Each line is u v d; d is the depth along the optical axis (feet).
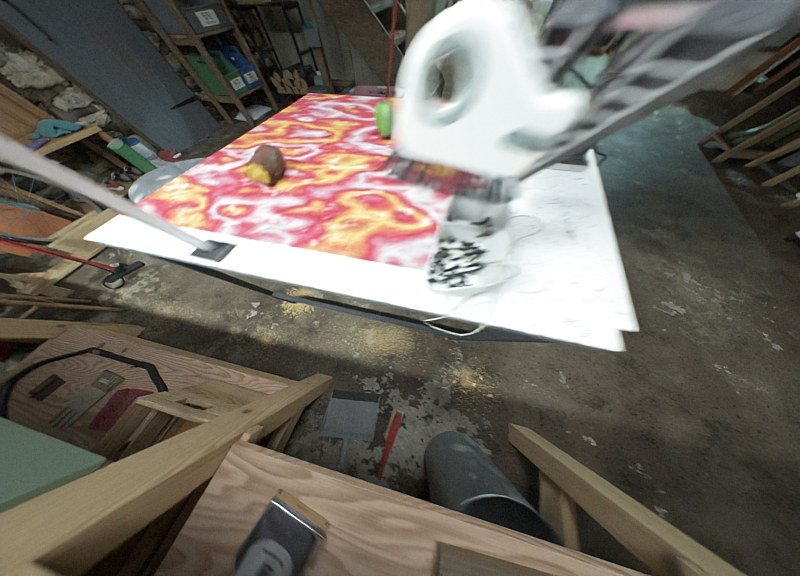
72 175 0.604
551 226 1.152
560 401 2.641
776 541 1.986
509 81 0.330
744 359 2.842
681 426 2.472
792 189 4.682
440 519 0.947
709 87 7.491
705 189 4.764
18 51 3.778
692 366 2.813
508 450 2.398
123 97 4.986
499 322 0.866
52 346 2.425
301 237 1.156
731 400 2.596
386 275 1.008
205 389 1.882
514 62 0.309
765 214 4.290
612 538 2.024
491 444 2.432
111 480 0.728
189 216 1.277
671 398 2.625
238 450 1.100
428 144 0.459
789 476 2.220
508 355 2.954
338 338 3.152
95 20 4.321
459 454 1.959
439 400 2.683
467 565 0.837
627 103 0.331
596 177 1.394
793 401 2.573
